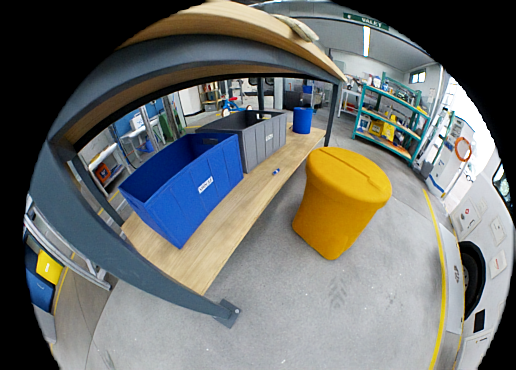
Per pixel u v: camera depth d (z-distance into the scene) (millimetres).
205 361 477
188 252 466
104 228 92
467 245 606
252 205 566
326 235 619
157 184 533
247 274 695
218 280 679
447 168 756
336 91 703
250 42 90
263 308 613
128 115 1059
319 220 587
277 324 575
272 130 647
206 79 507
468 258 565
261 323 579
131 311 557
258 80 850
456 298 475
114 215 484
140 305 583
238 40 76
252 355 504
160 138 1774
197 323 568
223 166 495
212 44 63
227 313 545
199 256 458
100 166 1018
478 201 418
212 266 441
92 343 355
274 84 2011
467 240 616
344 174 450
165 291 208
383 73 749
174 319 568
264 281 677
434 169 1015
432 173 1070
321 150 534
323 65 259
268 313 601
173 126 710
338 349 498
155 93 343
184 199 403
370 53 1230
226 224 522
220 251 467
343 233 572
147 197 511
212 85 2225
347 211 474
